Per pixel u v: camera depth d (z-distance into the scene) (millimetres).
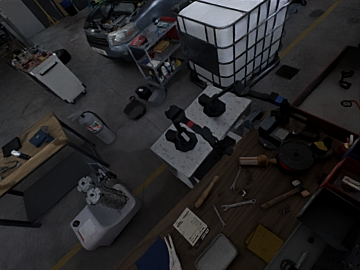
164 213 2100
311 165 1040
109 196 1762
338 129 1219
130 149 2747
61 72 3302
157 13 3269
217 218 1120
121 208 1962
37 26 7006
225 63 2105
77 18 6846
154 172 2425
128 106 3138
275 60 2750
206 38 2026
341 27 2958
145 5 3139
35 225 2367
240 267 964
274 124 1193
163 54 2978
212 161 2023
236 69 2290
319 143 1082
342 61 1671
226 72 2259
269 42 2369
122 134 2960
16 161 1959
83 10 7192
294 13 3488
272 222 1034
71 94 3591
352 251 536
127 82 3718
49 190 2516
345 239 611
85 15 6786
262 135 1260
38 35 6985
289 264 705
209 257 1012
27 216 2405
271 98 1147
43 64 3040
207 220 1128
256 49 2287
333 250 639
